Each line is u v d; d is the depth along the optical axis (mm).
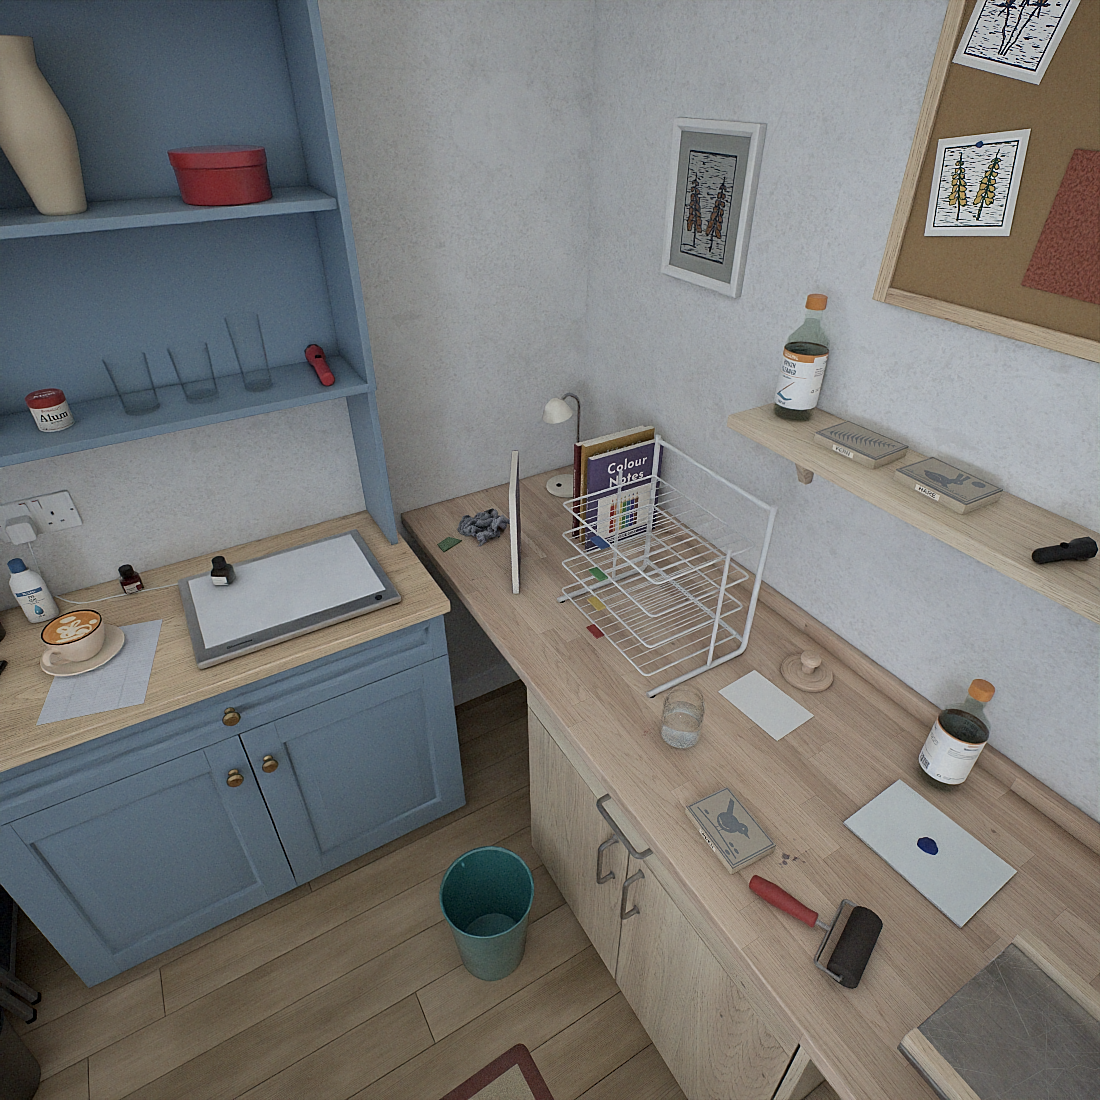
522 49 1493
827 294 1228
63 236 1245
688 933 1189
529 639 1492
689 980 1244
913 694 1304
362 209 1490
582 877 1599
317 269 1487
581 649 1466
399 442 1812
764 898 1012
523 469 2067
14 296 1251
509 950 1606
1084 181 850
